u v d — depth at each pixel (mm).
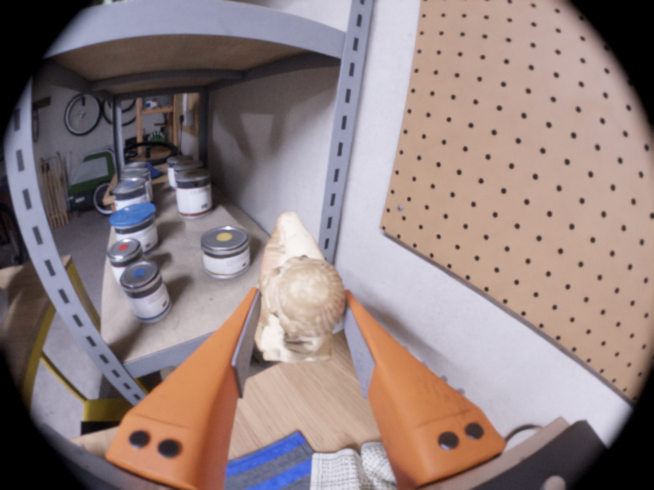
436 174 243
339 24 293
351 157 363
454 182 229
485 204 209
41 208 111
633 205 86
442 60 190
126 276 287
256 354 726
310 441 260
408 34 223
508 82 150
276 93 475
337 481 198
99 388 787
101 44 131
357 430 280
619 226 102
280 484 197
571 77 99
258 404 297
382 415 51
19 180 82
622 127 76
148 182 629
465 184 220
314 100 391
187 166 673
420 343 344
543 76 121
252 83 551
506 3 107
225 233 457
